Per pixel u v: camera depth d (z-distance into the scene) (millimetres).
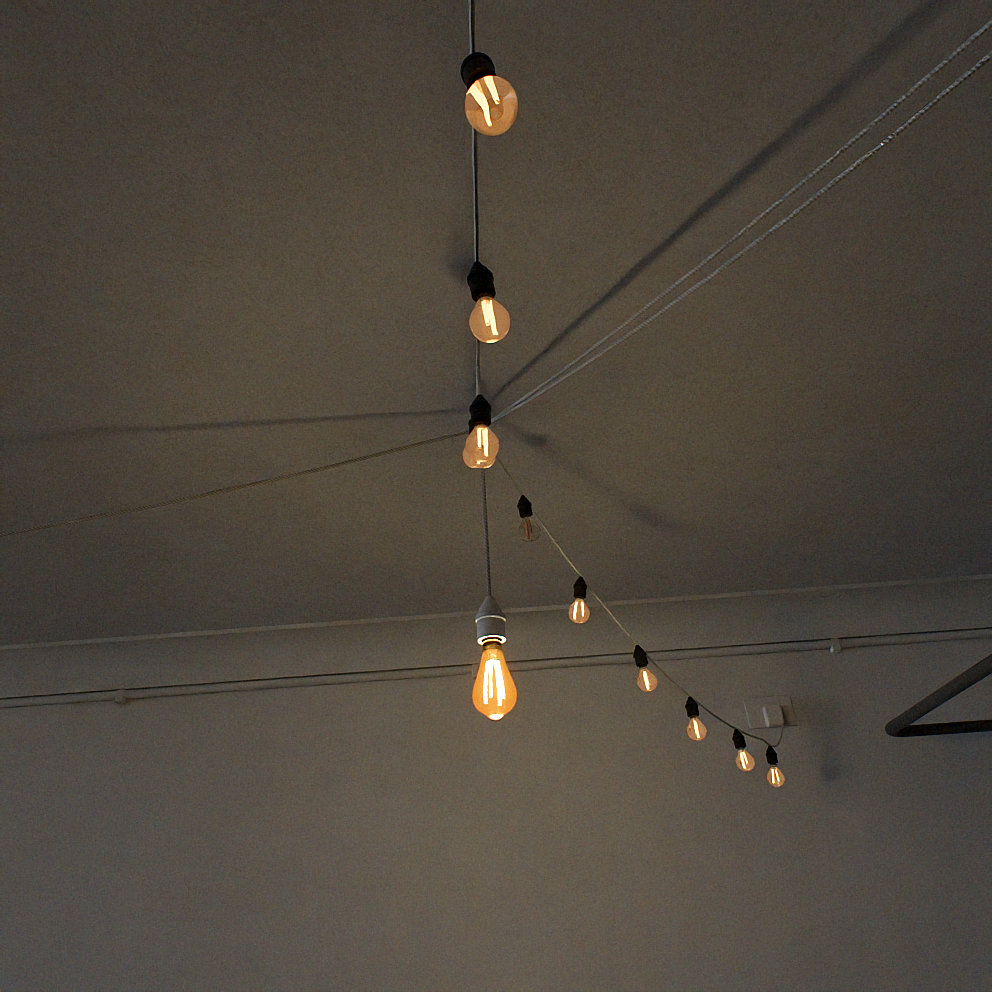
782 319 1084
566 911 1669
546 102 787
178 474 1329
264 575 1687
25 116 768
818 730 1843
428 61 744
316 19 705
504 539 1607
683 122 815
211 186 848
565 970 1612
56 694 1971
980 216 947
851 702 1874
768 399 1243
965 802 1746
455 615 1927
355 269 960
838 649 1919
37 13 688
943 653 1927
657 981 1595
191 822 1800
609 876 1700
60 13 689
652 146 837
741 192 895
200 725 1918
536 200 888
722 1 713
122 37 709
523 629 1970
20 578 1631
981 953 1595
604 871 1706
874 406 1276
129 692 1949
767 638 1955
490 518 1527
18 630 1867
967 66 781
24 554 1542
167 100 762
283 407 1188
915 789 1765
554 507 1504
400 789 1816
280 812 1802
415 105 781
